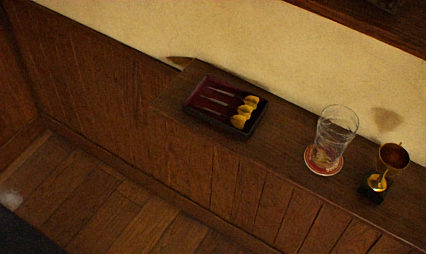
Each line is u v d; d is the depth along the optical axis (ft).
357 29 2.168
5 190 6.829
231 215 6.007
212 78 3.857
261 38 3.476
